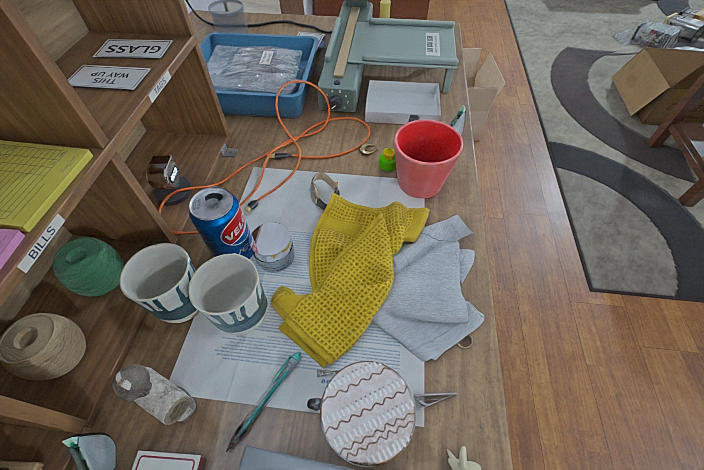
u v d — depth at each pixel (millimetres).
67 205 363
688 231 1505
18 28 303
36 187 359
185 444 413
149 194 621
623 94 1990
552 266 1421
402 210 588
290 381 452
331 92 727
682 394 1143
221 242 488
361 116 766
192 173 650
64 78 349
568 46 2400
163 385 371
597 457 1045
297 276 540
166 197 599
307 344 477
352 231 585
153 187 582
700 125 1659
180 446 412
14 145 397
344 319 480
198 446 412
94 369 450
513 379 1174
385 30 843
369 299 477
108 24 556
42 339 410
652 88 1836
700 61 1980
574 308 1316
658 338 1249
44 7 493
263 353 473
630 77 1987
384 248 528
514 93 2106
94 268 472
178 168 605
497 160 1776
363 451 356
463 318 467
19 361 396
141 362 468
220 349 477
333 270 521
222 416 430
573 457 1046
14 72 337
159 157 566
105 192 470
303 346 475
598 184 1665
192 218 464
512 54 2361
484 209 1594
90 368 450
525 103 2048
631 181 1675
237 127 748
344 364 464
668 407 1121
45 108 367
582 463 1037
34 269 513
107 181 451
